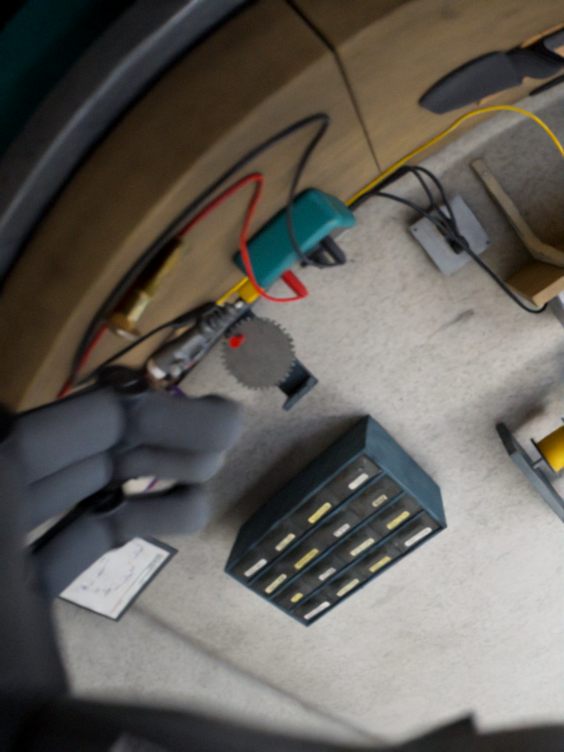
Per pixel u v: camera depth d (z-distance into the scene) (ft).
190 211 0.494
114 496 0.301
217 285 1.170
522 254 2.661
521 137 2.221
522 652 4.922
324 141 0.691
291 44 0.340
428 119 1.135
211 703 3.626
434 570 3.982
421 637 4.435
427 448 3.309
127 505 0.306
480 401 3.194
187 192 0.444
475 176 2.316
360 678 4.606
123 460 0.286
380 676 4.652
